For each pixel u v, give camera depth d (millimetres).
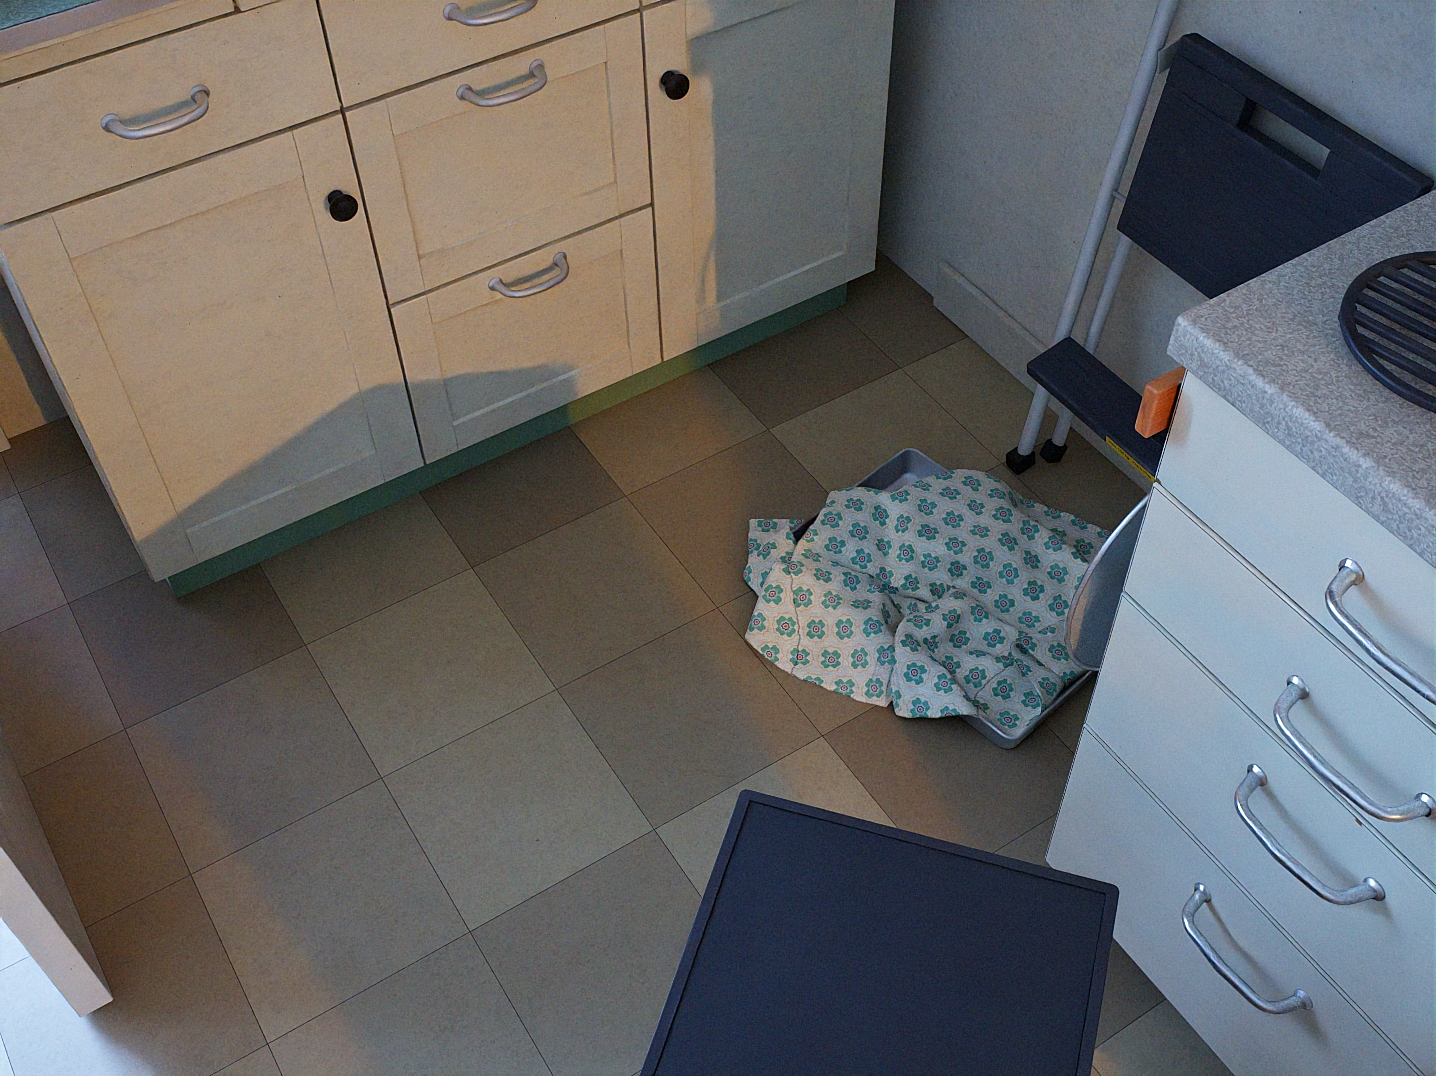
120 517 2058
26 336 2223
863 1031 1086
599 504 2208
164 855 1837
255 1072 1658
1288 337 1080
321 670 2018
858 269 2382
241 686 2002
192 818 1871
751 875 1169
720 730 1945
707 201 2119
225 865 1827
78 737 1953
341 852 1837
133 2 1471
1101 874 1598
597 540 2162
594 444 2289
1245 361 1064
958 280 2393
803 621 2028
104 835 1857
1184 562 1246
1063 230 2136
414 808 1876
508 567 2131
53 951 1589
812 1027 1089
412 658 2029
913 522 2070
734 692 1984
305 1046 1677
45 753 1937
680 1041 1083
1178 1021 1681
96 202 1613
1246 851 1346
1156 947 1562
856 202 2279
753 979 1113
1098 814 1549
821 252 2321
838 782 1892
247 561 2130
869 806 1868
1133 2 1835
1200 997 1526
